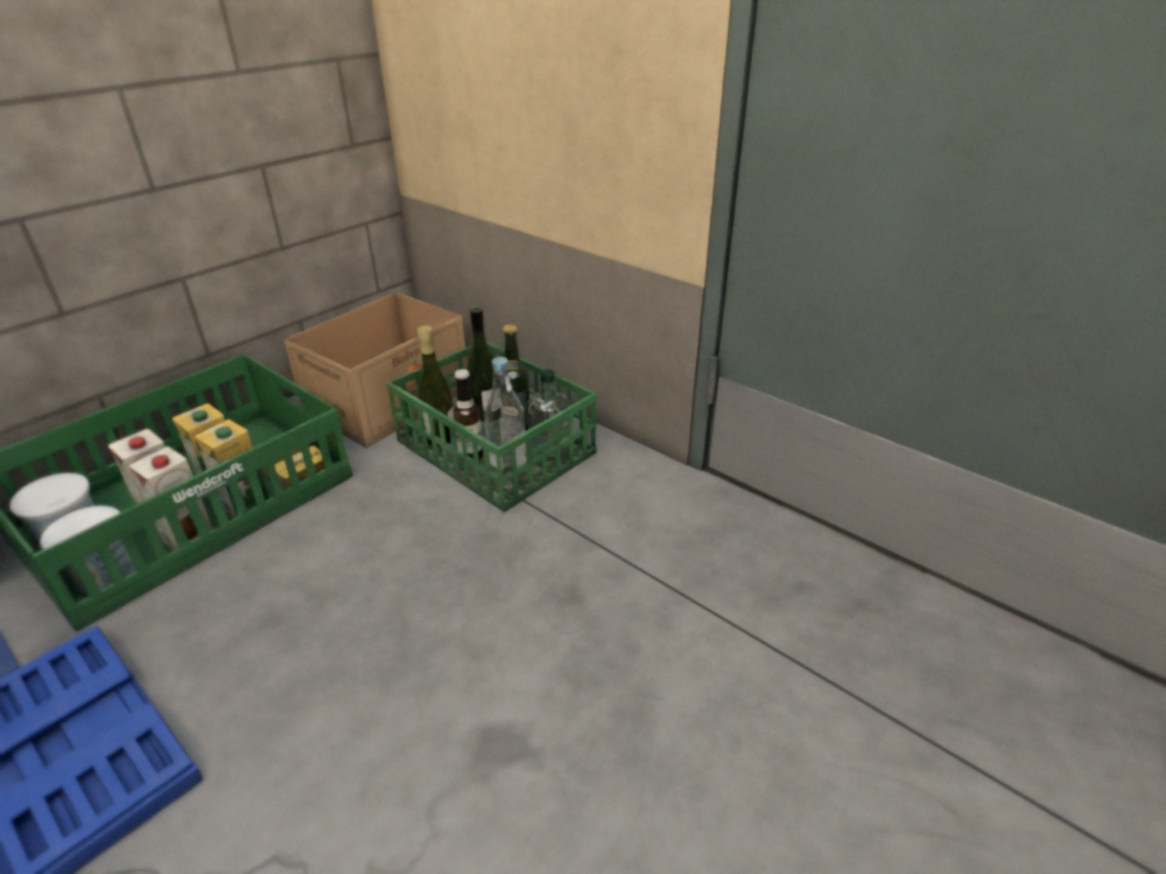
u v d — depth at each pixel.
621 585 1.412
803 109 1.199
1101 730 1.148
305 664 1.265
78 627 1.325
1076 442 1.140
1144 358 1.032
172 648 1.296
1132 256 0.991
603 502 1.618
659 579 1.424
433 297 2.128
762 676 1.236
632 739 1.142
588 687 1.221
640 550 1.491
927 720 1.165
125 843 1.017
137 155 1.511
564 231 1.667
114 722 1.147
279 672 1.251
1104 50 0.919
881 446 1.369
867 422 1.369
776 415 1.500
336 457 1.702
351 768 1.106
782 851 1.001
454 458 1.649
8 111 1.331
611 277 1.628
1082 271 1.037
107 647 1.248
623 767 1.104
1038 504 1.219
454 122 1.754
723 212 1.372
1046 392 1.138
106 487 1.659
